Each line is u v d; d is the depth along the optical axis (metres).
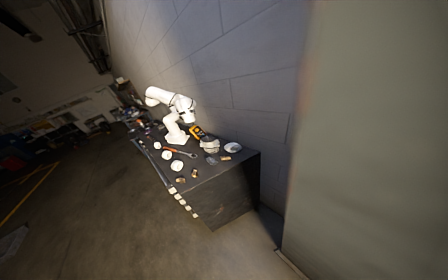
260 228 0.811
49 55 4.956
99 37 2.607
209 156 0.575
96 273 0.924
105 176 2.112
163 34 0.636
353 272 0.187
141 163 2.058
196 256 0.805
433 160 0.054
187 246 0.868
